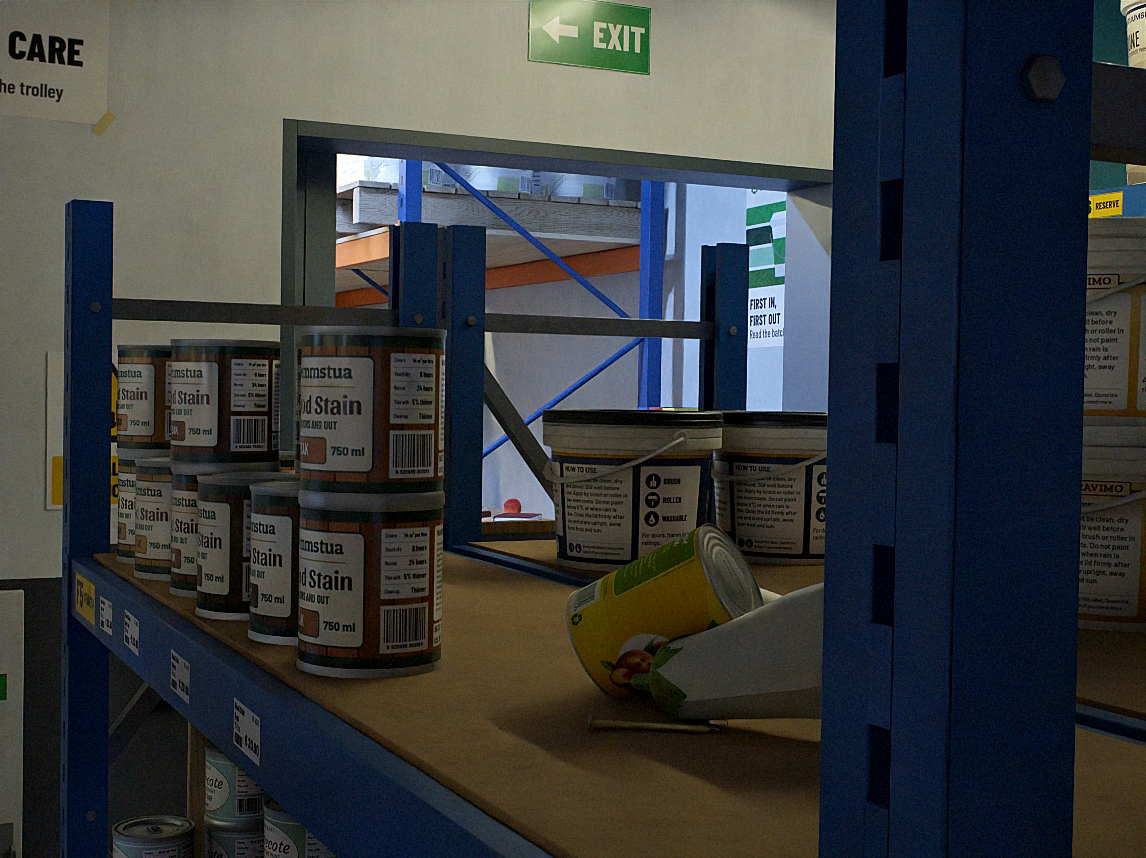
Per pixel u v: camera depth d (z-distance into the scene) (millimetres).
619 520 1660
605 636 951
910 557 414
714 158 3567
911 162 414
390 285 1958
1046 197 411
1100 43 3869
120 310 1783
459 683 1026
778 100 3639
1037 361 411
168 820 1753
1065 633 418
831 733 445
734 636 879
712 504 2136
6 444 2907
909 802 414
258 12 3091
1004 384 406
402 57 3227
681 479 1671
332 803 875
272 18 3104
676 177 3659
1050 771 417
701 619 928
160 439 1659
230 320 1839
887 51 451
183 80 3031
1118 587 1298
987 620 406
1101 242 1283
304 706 963
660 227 5635
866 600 431
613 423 1643
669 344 5804
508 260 6516
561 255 6227
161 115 3014
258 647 1152
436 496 1067
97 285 1755
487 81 3313
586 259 6094
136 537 1557
